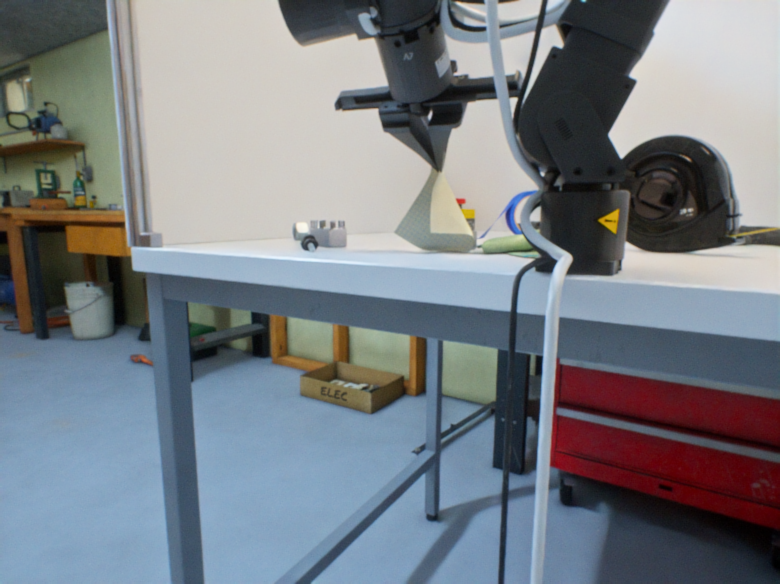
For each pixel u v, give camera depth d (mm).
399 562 1225
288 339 2880
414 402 2264
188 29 641
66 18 3232
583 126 315
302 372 2684
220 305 542
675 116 984
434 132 436
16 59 4105
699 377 309
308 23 370
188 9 639
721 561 1234
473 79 419
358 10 347
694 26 947
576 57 318
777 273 356
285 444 1848
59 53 3807
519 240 509
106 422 2035
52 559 1231
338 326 2537
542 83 325
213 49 676
